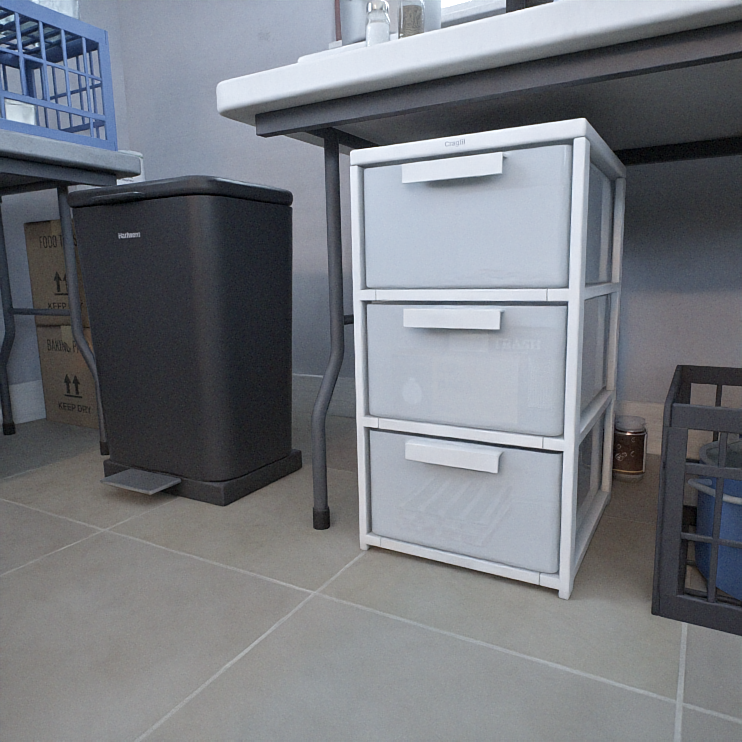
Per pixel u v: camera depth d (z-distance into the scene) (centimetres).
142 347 116.2
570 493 76.7
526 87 72.0
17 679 65.7
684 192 130.6
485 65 72.8
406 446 85.5
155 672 66.4
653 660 66.7
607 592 81.0
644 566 87.8
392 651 69.3
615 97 87.5
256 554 94.1
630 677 64.0
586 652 68.4
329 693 62.5
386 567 89.1
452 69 74.0
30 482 129.9
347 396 181.7
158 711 60.4
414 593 81.7
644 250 136.3
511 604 78.5
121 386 121.6
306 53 171.9
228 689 63.5
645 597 79.6
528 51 68.4
